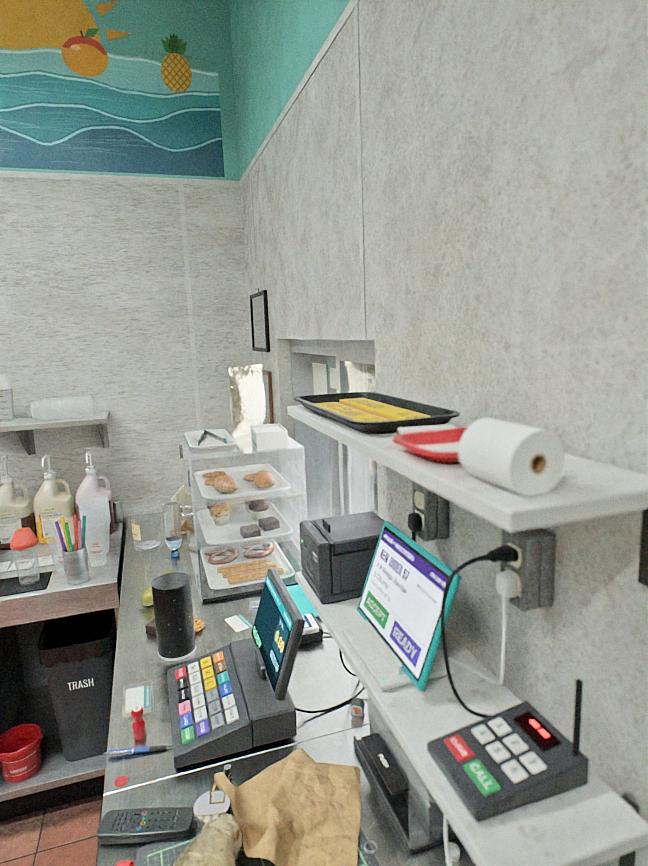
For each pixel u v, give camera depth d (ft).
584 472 1.854
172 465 8.677
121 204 7.879
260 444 5.698
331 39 4.266
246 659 4.270
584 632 2.245
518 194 2.389
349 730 3.798
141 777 3.463
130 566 6.672
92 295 7.949
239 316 8.633
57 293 7.808
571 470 1.886
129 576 6.392
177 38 7.762
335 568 3.485
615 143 1.893
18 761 6.599
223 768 3.509
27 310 7.727
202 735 3.605
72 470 8.237
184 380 8.530
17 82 7.272
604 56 1.904
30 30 7.227
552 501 1.568
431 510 3.155
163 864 2.873
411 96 3.191
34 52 7.277
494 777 2.035
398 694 2.634
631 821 1.921
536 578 2.350
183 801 3.272
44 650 6.521
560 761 2.055
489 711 2.494
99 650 6.699
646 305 1.834
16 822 6.668
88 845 6.335
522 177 2.355
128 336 8.183
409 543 2.960
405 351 3.557
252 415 6.466
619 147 1.879
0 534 7.468
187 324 8.413
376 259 3.858
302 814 3.071
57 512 7.654
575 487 1.691
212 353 8.595
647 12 1.736
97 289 7.957
